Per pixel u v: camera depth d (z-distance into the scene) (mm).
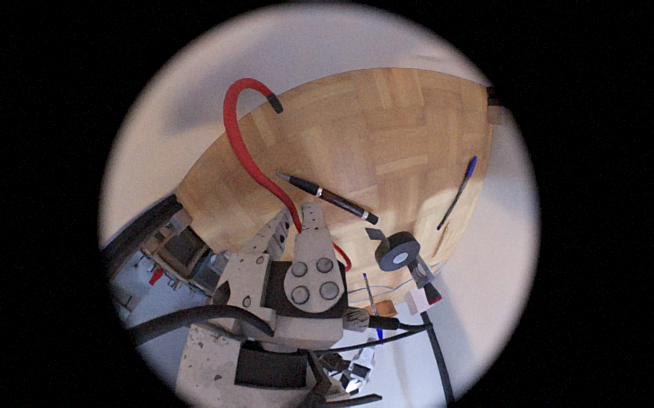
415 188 127
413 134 88
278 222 87
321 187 122
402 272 263
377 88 65
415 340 329
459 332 157
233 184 121
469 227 166
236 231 165
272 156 106
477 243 144
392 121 84
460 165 98
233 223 156
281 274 50
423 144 93
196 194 122
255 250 66
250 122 83
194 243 1135
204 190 120
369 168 116
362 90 68
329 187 129
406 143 95
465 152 85
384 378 252
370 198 138
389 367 285
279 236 84
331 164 114
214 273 1532
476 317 113
